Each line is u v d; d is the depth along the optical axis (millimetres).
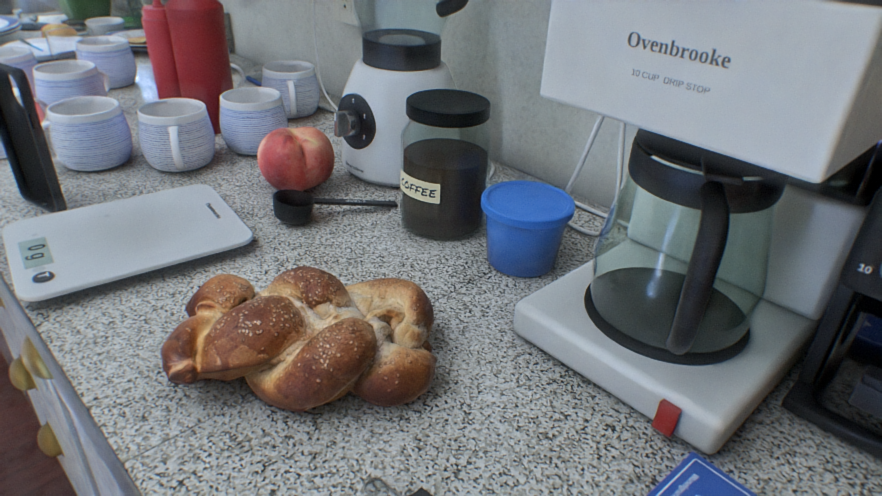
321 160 762
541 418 476
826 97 313
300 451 437
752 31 328
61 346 520
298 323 466
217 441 441
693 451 455
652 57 374
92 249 620
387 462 432
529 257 630
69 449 1020
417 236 712
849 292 454
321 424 459
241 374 461
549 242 626
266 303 465
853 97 306
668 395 452
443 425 465
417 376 468
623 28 381
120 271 589
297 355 449
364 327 461
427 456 439
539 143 855
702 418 435
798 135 328
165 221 677
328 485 413
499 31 839
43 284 564
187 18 865
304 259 657
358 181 835
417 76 763
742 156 354
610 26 387
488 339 556
